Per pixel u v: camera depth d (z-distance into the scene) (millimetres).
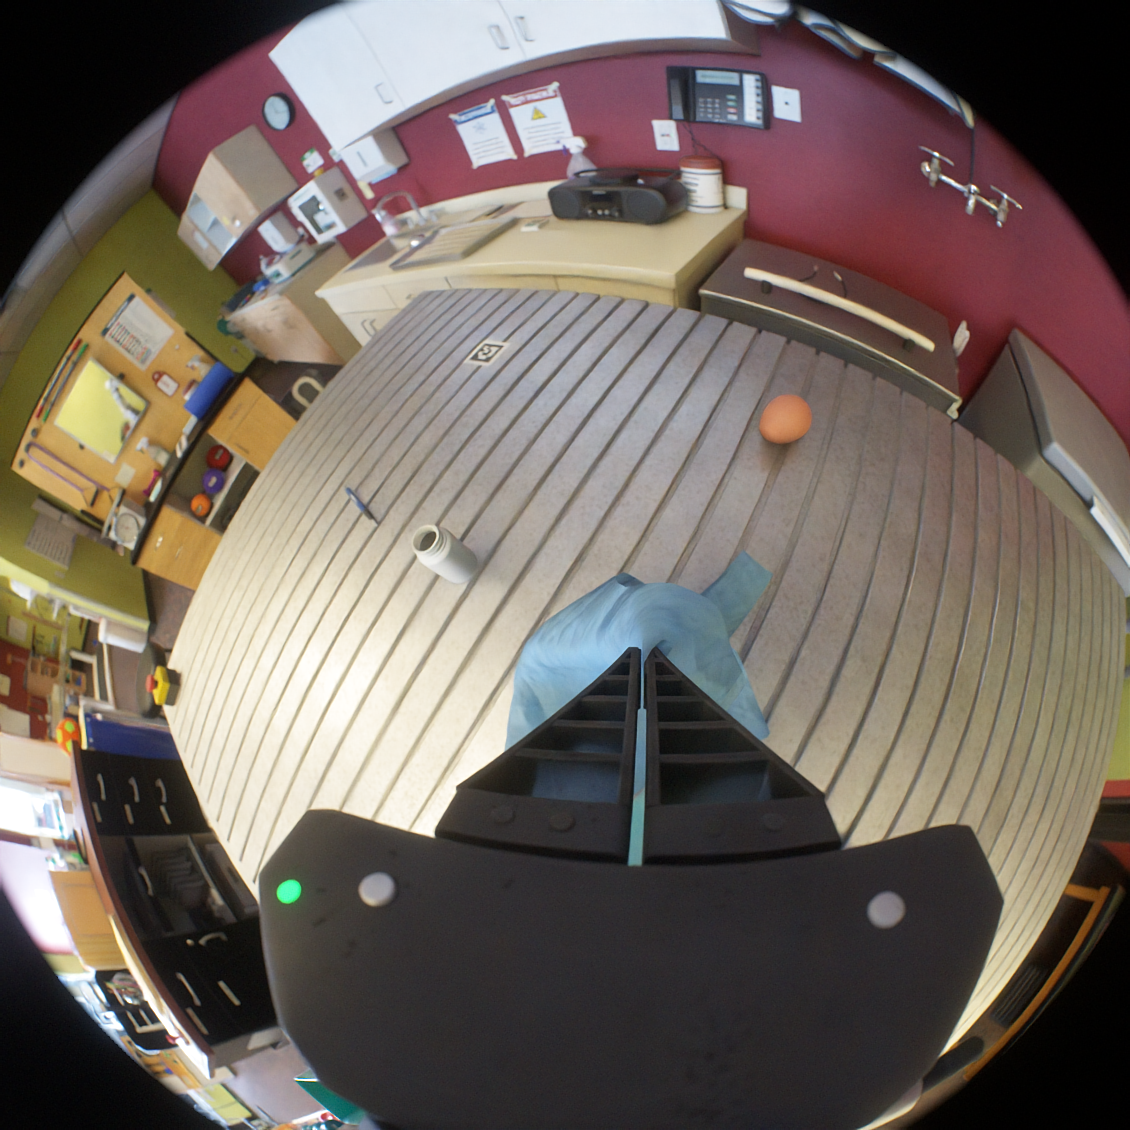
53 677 2422
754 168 535
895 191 325
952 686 282
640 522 433
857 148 275
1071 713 185
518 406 538
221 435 1392
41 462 528
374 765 419
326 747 443
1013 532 292
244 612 572
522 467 497
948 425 362
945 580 317
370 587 500
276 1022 384
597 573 426
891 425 388
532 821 63
